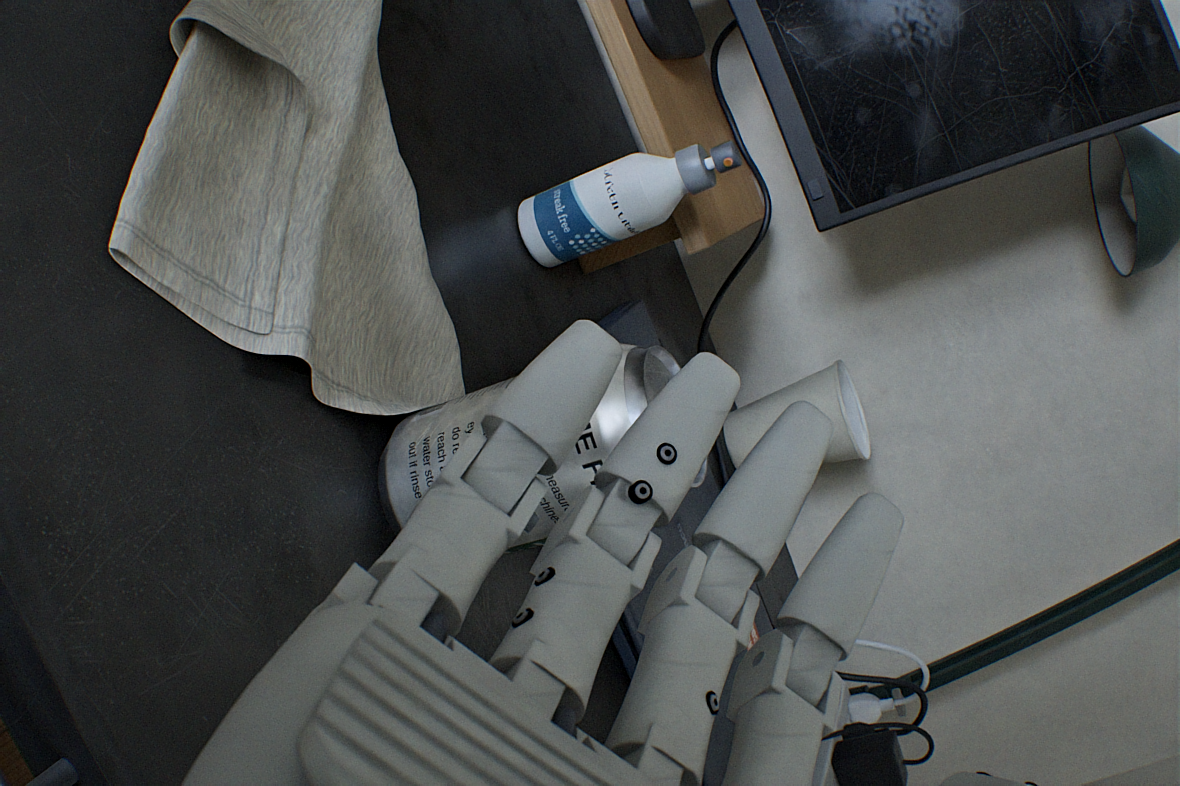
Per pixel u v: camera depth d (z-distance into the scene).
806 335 0.866
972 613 0.881
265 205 0.363
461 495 0.132
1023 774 0.904
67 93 0.283
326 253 0.394
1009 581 0.860
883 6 0.606
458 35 0.581
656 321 0.752
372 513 0.379
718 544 0.156
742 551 0.156
